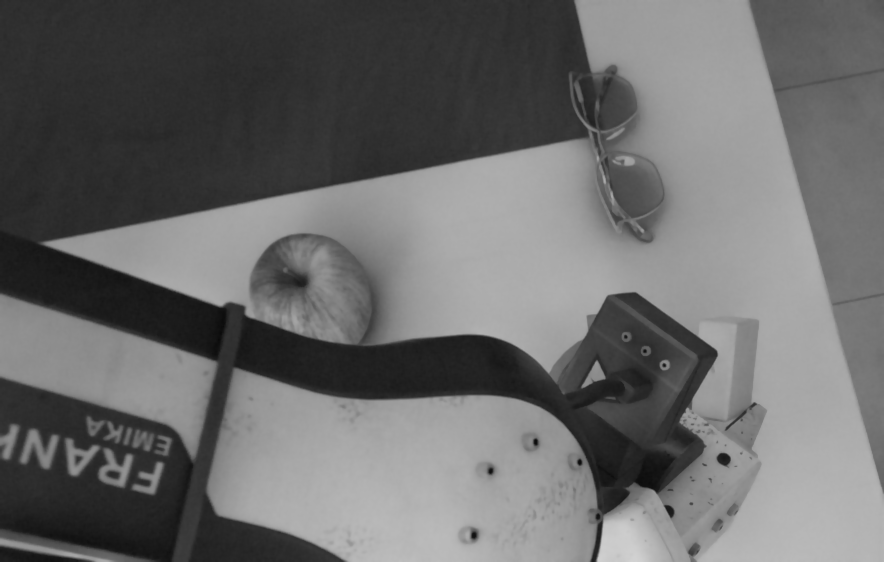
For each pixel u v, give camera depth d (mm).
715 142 882
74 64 891
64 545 264
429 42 899
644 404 456
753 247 862
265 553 288
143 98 885
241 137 878
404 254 858
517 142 879
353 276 791
